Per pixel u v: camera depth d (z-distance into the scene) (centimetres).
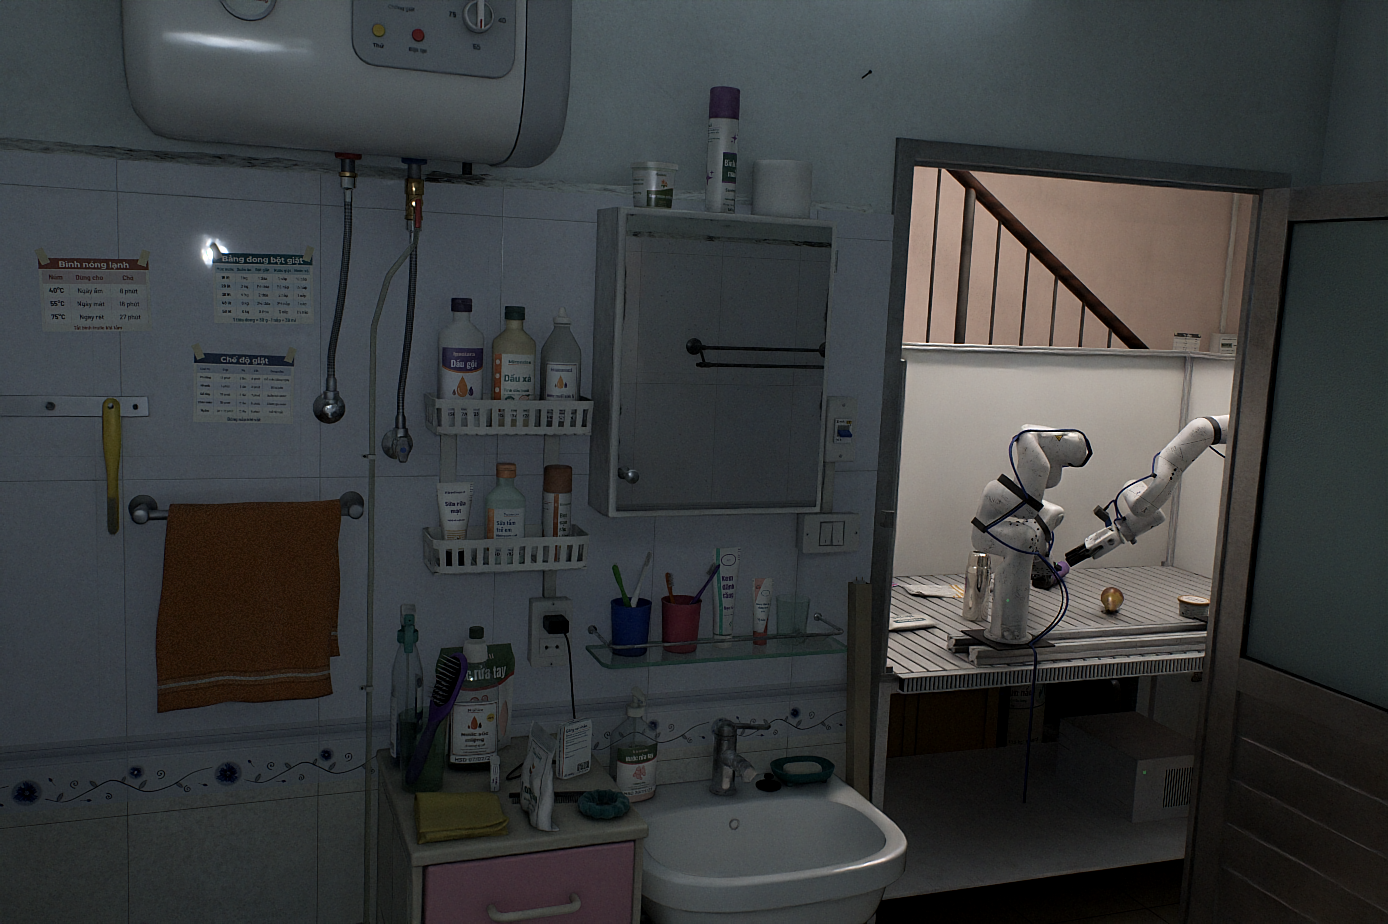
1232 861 287.7
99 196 196.1
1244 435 281.7
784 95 235.2
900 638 351.6
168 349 202.7
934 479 427.3
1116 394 448.0
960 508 432.5
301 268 208.0
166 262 200.8
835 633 240.1
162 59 166.2
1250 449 280.1
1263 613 279.0
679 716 244.6
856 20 238.1
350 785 223.5
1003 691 470.1
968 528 434.8
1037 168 255.6
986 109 250.8
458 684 206.3
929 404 422.4
